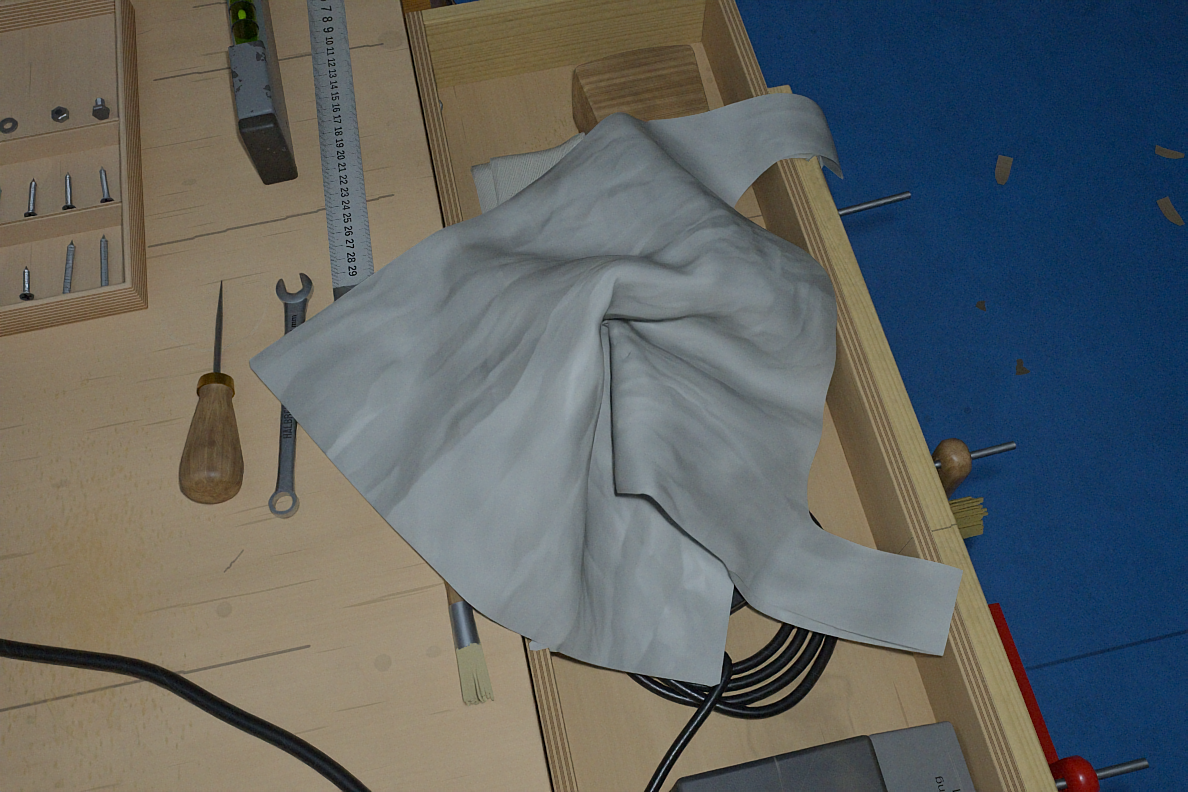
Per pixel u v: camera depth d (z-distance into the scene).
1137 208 1.409
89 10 0.750
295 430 0.618
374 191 0.693
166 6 0.764
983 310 1.347
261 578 0.585
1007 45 1.531
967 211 1.410
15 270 0.667
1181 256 1.377
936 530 0.615
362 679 0.561
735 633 0.654
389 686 0.559
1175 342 1.324
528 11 0.787
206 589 0.583
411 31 0.773
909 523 0.611
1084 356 1.318
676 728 0.631
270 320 0.654
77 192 0.691
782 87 0.754
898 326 1.339
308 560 0.589
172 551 0.592
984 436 1.274
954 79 1.505
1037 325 1.337
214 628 0.573
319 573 0.586
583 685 0.642
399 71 0.736
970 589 0.600
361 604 0.578
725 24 0.776
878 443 0.633
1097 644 1.168
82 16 0.754
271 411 0.628
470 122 0.824
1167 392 1.295
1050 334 1.331
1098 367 1.311
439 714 0.553
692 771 0.621
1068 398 1.294
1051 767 0.597
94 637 0.572
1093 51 1.524
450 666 0.563
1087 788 0.565
